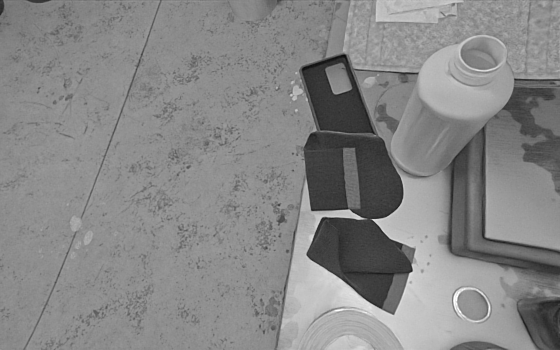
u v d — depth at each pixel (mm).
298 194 1446
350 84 559
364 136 492
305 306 459
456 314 431
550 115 413
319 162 501
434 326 430
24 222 1591
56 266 1499
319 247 457
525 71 517
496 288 434
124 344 1352
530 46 529
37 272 1503
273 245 1391
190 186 1532
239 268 1381
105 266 1467
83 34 1923
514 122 416
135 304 1396
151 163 1599
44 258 1519
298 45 1697
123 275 1443
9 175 1686
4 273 1523
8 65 1914
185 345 1317
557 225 374
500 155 406
